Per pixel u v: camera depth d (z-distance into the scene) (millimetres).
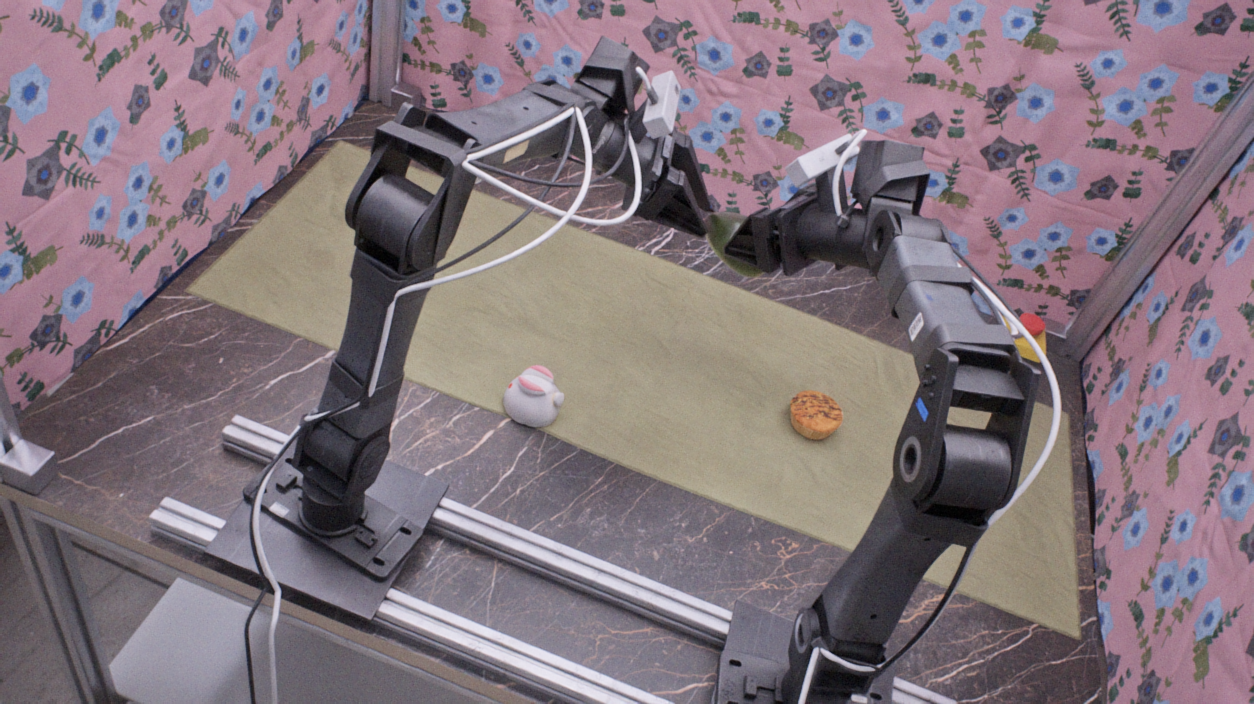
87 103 1036
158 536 1055
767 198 1658
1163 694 1056
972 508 813
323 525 1035
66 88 996
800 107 1538
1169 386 1311
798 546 1230
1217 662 987
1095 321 1575
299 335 1296
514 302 1430
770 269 1095
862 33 1433
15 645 1740
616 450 1275
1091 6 1320
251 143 1397
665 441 1304
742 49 1501
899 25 1407
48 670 1723
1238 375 1155
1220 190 1373
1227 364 1191
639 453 1280
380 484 1118
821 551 1233
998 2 1352
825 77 1494
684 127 1617
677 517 1222
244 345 1265
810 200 1084
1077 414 1528
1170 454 1238
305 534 1049
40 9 925
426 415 1249
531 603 1094
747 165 1623
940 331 798
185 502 1090
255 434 1143
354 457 976
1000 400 780
